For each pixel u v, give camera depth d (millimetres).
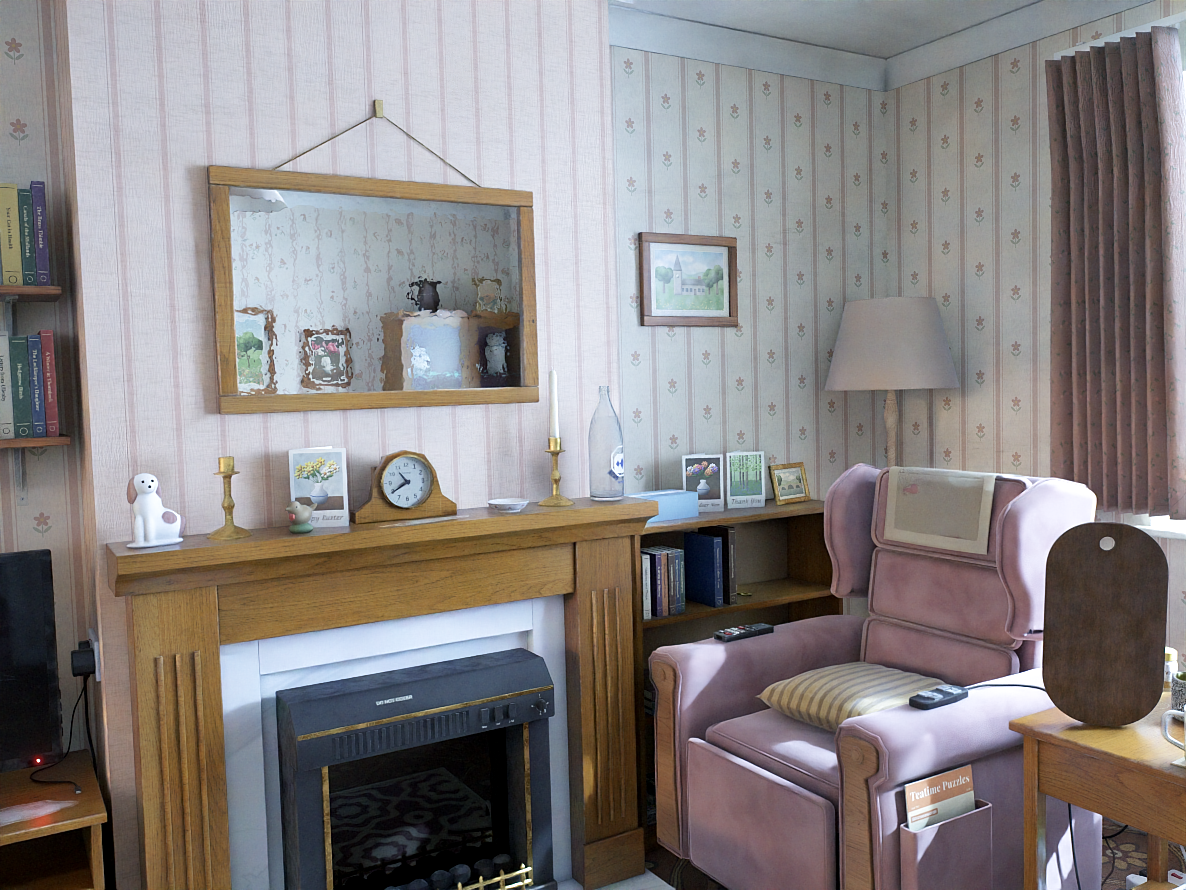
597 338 2629
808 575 3268
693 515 2930
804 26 3091
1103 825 2925
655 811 2840
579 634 2501
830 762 2190
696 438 3177
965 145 3268
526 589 2431
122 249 2049
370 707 2161
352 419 2305
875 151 3529
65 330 2268
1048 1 2919
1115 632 1963
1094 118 2777
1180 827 1765
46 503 2261
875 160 3531
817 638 2723
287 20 2199
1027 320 3109
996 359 3211
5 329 2208
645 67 3030
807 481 3422
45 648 2050
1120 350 2745
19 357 2075
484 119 2445
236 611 2087
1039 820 2008
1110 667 1969
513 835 2439
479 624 2437
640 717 2787
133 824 2098
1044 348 3064
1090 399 2826
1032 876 2020
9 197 2056
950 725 2014
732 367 3240
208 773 2061
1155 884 2232
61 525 2277
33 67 2218
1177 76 2585
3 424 2068
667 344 3107
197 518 2141
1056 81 2828
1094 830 2285
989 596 2436
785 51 3261
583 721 2515
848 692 2344
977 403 3282
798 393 3387
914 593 2623
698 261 3141
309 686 2219
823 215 3416
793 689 2442
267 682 2217
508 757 2440
